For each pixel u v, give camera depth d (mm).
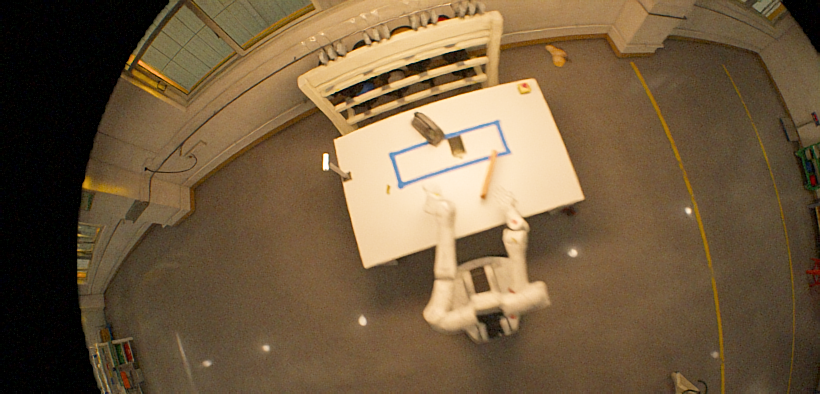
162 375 2605
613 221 2654
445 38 1658
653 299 2639
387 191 1884
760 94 2702
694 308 2637
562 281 2642
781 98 2664
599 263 2646
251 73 1656
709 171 2668
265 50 1532
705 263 2646
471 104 1922
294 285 2640
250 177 2663
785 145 2686
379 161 1914
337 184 2659
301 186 2659
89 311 1668
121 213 1465
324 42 1792
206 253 2645
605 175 2663
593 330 2633
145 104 985
